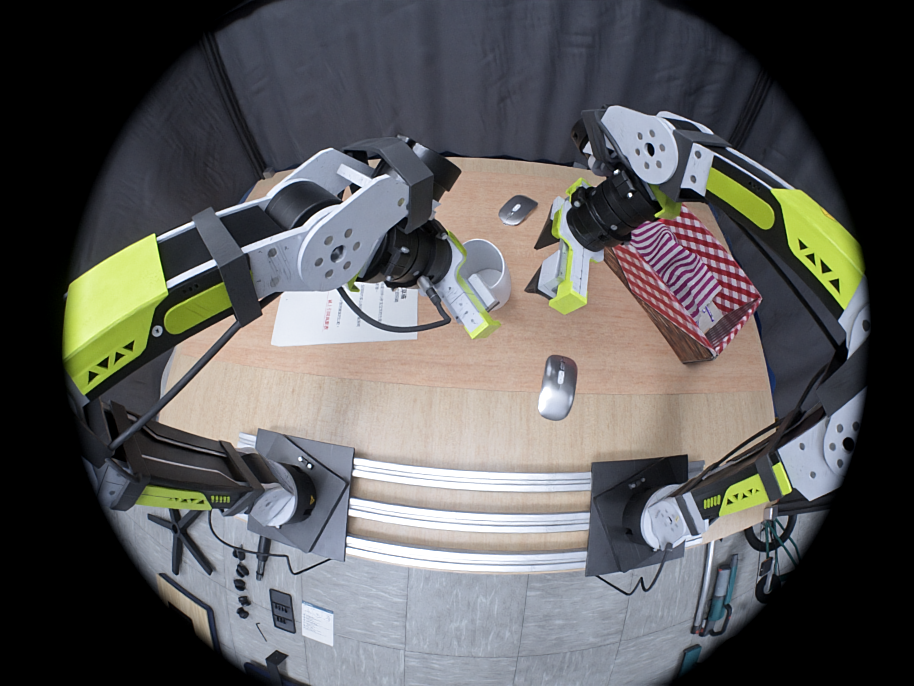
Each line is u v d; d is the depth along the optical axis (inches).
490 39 19.16
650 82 20.31
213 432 19.13
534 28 17.84
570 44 18.81
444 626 34.54
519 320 22.94
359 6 15.62
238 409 20.05
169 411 19.54
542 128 27.73
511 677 29.20
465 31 18.59
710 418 19.44
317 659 29.12
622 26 15.47
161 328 4.10
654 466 16.49
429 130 28.85
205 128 20.46
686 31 13.25
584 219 11.38
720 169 5.34
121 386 14.90
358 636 32.74
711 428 19.10
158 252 4.40
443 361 21.67
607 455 18.86
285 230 6.51
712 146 6.21
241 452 11.59
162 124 14.17
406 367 21.50
